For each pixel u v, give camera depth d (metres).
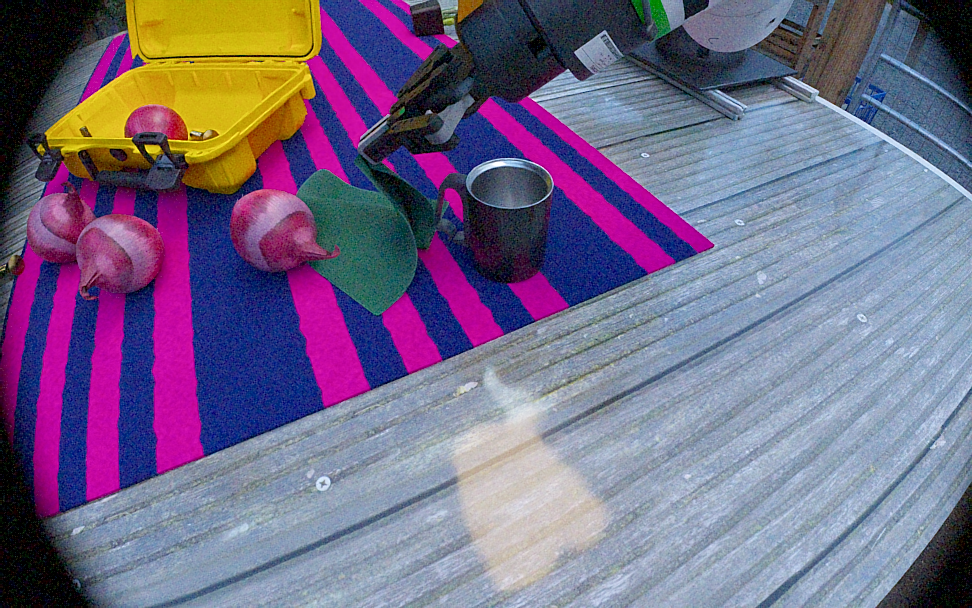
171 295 0.382
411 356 0.346
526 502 0.279
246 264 0.409
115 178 0.457
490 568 0.254
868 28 1.626
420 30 0.805
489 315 0.374
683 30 0.677
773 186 0.516
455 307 0.379
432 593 0.244
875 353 0.357
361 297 0.382
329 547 0.258
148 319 0.364
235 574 0.244
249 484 0.281
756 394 0.332
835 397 0.330
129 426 0.299
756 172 0.534
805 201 0.498
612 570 0.253
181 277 0.397
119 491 0.271
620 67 0.738
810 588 0.242
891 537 0.258
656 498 0.281
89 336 0.350
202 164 0.431
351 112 0.607
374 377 0.333
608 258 0.421
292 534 0.262
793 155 0.567
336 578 0.247
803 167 0.548
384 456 0.297
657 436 0.309
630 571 0.253
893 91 3.130
